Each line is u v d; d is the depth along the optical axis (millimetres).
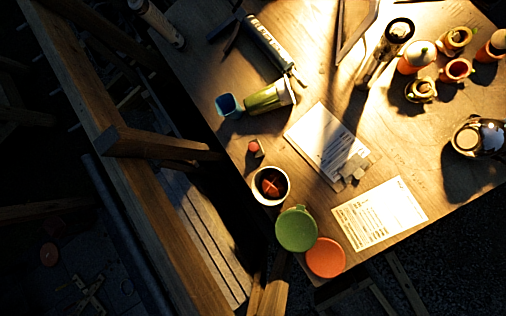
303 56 654
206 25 740
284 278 624
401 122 582
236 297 726
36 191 1971
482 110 539
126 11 1125
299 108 652
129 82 1131
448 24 564
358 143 601
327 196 622
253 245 1090
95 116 463
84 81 505
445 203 551
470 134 482
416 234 1225
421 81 543
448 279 1180
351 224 602
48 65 1996
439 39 557
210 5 739
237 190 1363
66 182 1886
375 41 606
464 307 1158
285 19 672
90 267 1791
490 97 536
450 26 563
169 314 399
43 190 1953
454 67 542
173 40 698
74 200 1539
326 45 639
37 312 1846
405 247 1236
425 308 1184
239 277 728
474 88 544
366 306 1269
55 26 541
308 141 635
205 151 730
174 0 923
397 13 595
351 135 607
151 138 481
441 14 568
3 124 1753
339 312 1304
